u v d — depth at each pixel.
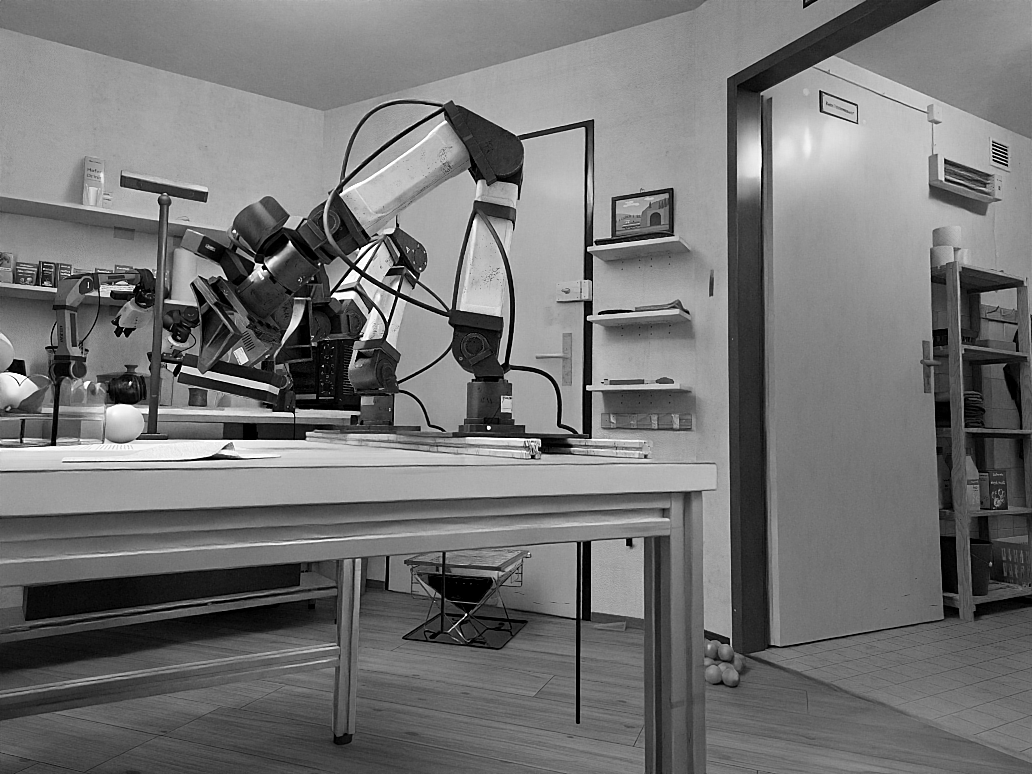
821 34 2.263
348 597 1.691
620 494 0.666
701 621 0.704
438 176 0.976
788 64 2.411
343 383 3.117
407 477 0.555
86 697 1.435
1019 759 1.678
